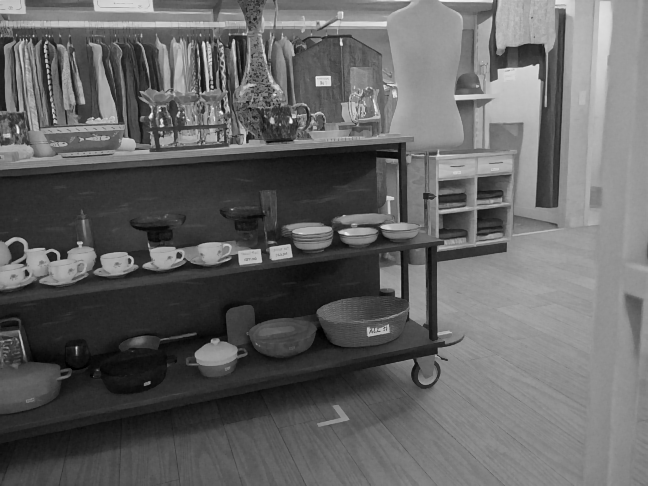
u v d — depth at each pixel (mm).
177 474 1712
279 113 1993
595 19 4702
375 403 2079
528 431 1839
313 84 3192
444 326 2750
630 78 519
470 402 2048
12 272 1613
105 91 2944
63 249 2026
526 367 2307
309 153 2044
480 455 1723
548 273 3648
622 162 538
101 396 1789
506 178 4193
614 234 558
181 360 2038
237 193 2197
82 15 3448
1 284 1619
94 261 1830
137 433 1962
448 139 2431
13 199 1942
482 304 3115
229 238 2221
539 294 3233
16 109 2919
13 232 1962
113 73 3018
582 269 3697
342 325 2020
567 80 4802
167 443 1888
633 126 524
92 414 1702
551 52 4836
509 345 2537
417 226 2053
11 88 2825
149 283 1684
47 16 3387
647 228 554
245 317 2148
